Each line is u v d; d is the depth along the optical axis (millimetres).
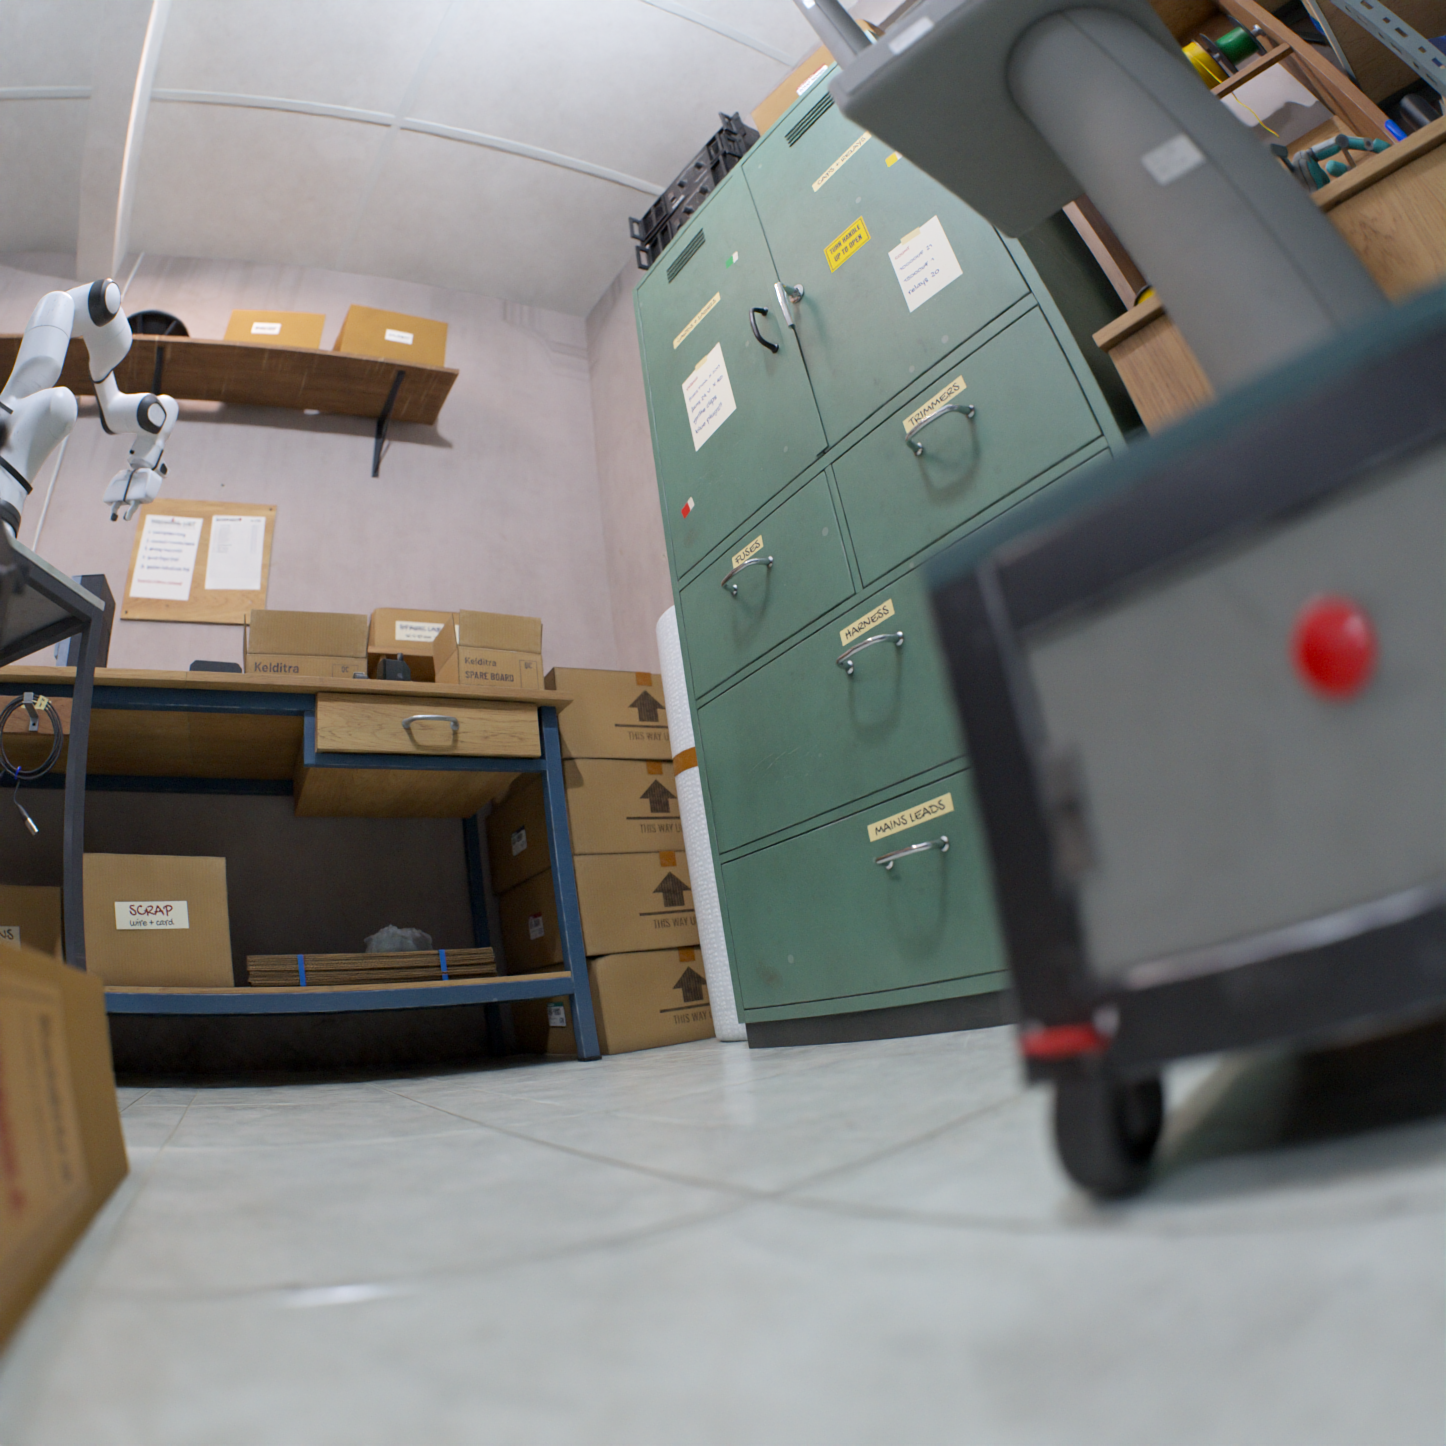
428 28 1787
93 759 1699
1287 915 237
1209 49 1007
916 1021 1209
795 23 2046
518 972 2370
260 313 2221
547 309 3424
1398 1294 118
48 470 1907
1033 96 499
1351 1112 266
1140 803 290
